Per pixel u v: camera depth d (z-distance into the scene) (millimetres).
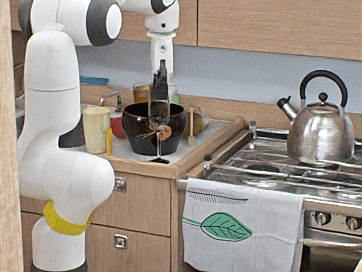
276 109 2720
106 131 2463
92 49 3039
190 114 2532
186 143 2573
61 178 1780
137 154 2472
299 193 2317
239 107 2768
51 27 1772
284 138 2844
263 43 2601
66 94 1752
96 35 1766
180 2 2671
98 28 1757
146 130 2407
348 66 2700
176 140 2458
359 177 2440
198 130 2611
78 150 2505
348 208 2142
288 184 2383
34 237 1854
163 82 2287
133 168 2353
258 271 2267
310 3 2513
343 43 2506
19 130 2874
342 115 2427
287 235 2204
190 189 2292
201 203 2289
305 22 2534
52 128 1762
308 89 2770
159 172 2325
